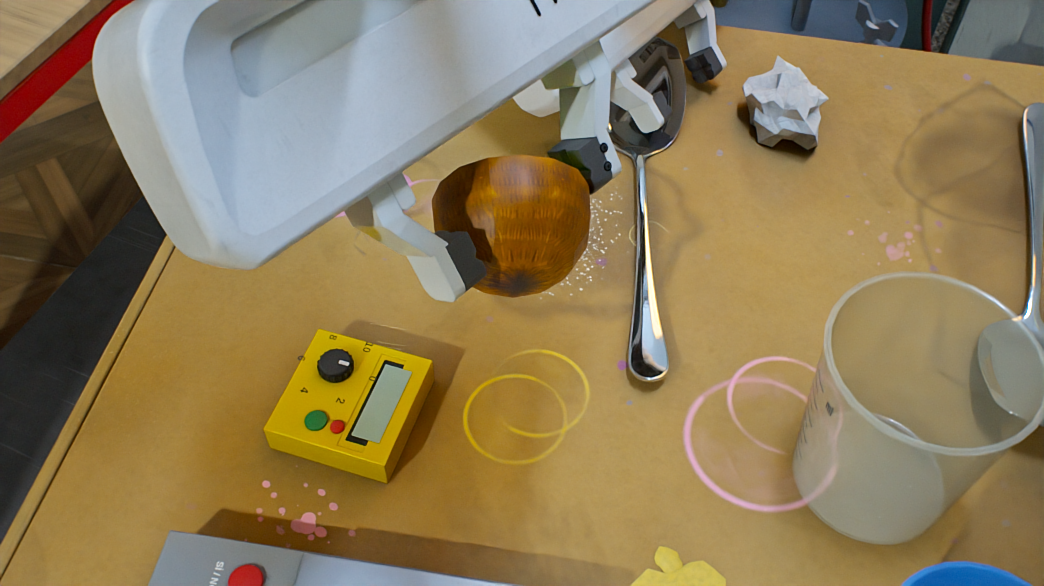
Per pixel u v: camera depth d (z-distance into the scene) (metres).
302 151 0.280
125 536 0.470
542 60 0.325
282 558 0.445
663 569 0.462
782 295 0.558
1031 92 0.660
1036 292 0.550
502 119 0.642
